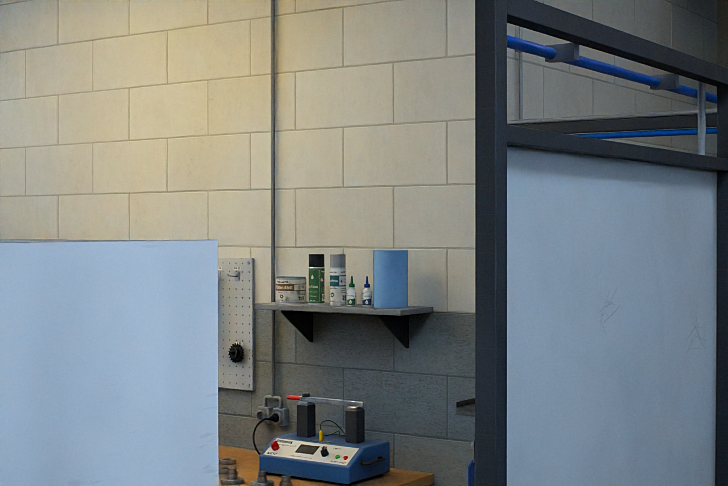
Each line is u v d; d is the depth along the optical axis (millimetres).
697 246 2872
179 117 5527
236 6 5327
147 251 1204
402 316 4792
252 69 5279
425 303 4788
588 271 2349
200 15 5448
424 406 4796
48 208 6040
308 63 5105
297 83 5139
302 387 5141
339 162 5019
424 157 4784
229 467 4798
